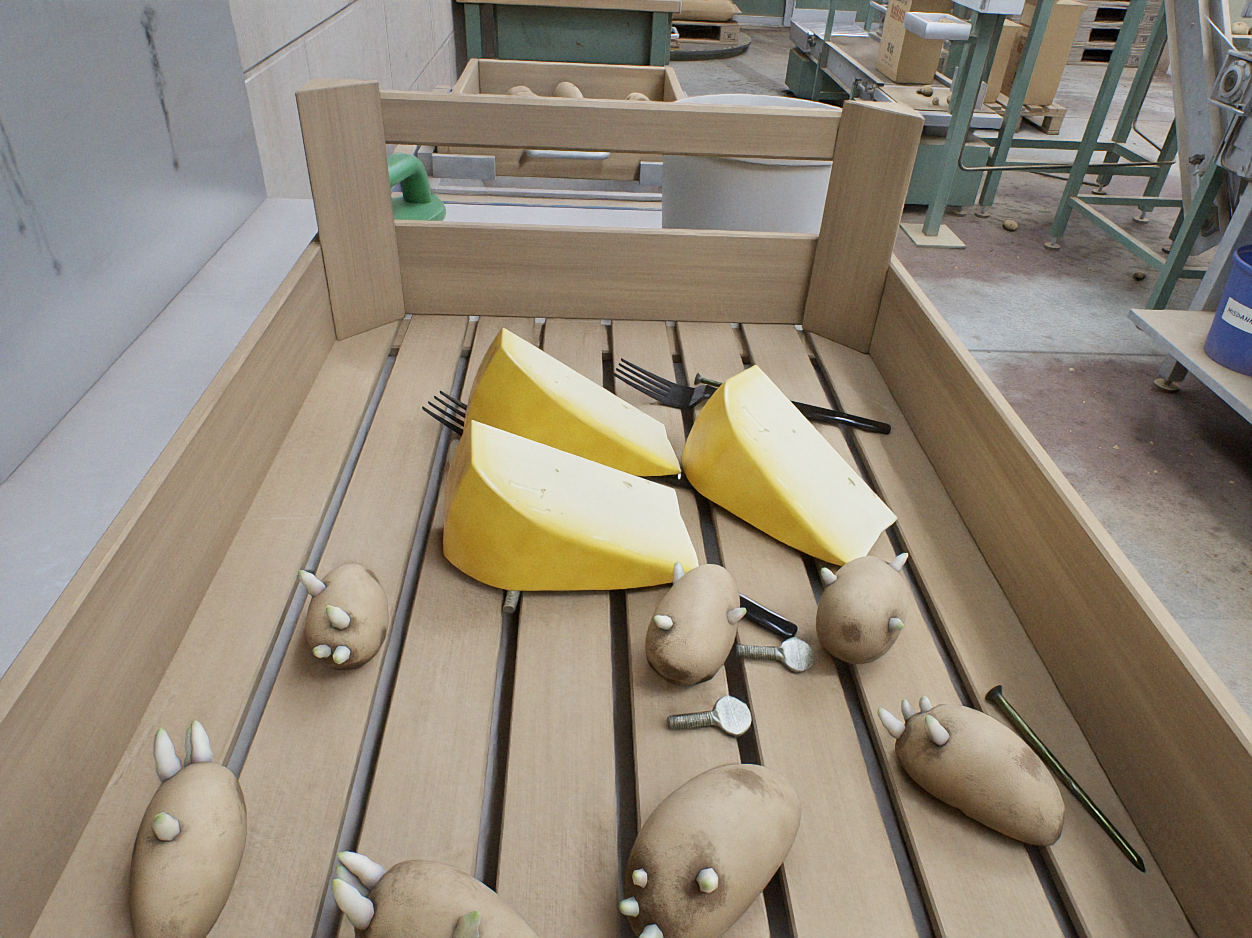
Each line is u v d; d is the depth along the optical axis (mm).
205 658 364
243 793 314
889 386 578
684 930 256
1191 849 290
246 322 650
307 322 534
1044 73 4814
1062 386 2502
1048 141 3894
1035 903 294
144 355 602
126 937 271
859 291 603
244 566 411
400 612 413
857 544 432
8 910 258
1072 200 3268
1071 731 355
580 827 309
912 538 452
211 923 263
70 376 539
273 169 956
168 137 662
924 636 395
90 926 273
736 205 669
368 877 253
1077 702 357
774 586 417
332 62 1175
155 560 345
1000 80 4827
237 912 279
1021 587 403
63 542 442
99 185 568
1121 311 2961
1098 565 344
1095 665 345
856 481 465
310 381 542
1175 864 298
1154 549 1908
